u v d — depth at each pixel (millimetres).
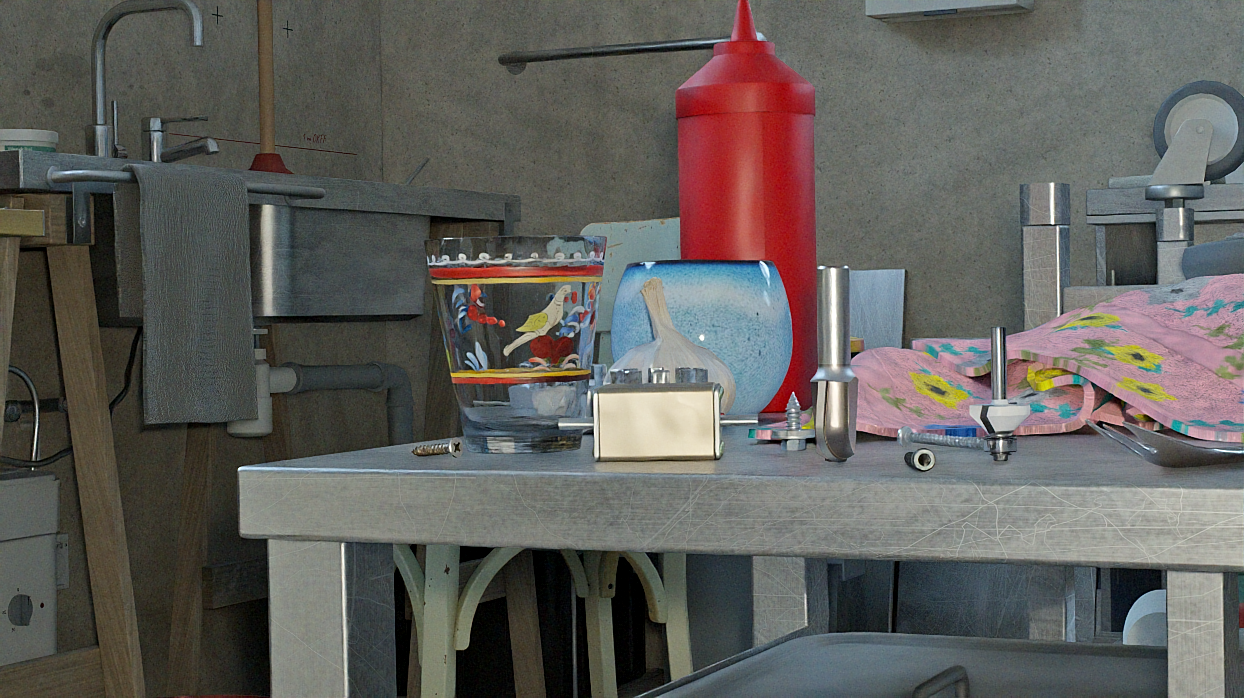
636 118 4095
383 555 916
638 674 3998
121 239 2543
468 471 841
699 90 1208
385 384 3609
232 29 3877
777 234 1203
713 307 1080
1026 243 1587
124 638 2682
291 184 2929
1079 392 1012
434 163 4285
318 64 4129
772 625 1390
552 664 3726
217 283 2660
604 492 815
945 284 3844
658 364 1019
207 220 2627
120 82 3590
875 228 3897
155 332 2543
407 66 4306
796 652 1309
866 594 3782
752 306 1087
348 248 3163
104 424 2643
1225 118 2010
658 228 2816
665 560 2621
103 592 2683
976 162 3815
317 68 4125
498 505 834
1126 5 3697
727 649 3347
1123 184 3249
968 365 1062
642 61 4087
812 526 780
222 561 3835
